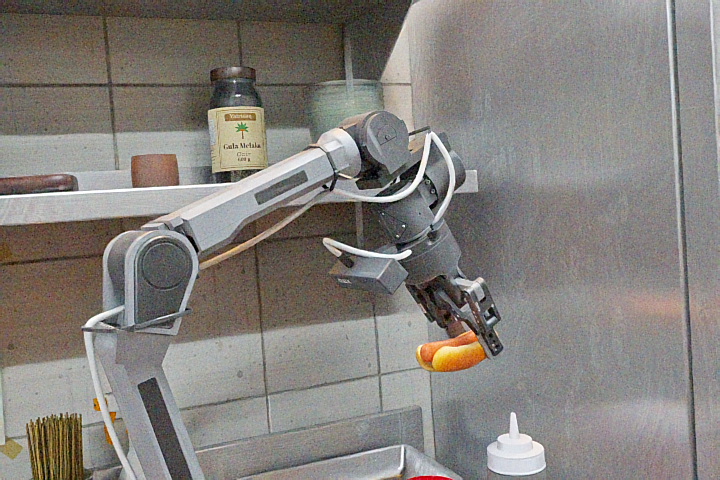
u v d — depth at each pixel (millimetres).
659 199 764
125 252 616
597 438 887
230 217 667
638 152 785
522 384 1026
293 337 1194
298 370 1199
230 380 1155
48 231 1047
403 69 1264
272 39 1171
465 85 1099
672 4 732
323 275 1213
